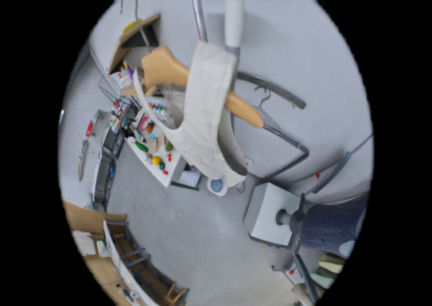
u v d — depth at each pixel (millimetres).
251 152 843
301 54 125
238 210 1236
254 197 1087
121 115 1041
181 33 241
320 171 406
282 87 272
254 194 1139
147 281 592
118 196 1519
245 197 1283
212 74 81
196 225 1229
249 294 617
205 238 1147
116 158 1840
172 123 379
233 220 1196
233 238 1102
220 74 80
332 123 168
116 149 1826
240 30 89
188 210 1318
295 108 295
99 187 1346
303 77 178
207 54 71
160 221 1282
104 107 1230
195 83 93
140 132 854
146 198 1444
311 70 134
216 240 1121
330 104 137
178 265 980
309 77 158
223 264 960
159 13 129
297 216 426
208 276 889
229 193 1336
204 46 66
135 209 1379
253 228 700
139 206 1398
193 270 944
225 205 1285
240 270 879
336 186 313
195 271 936
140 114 980
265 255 904
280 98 315
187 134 161
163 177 640
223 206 1284
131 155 1862
